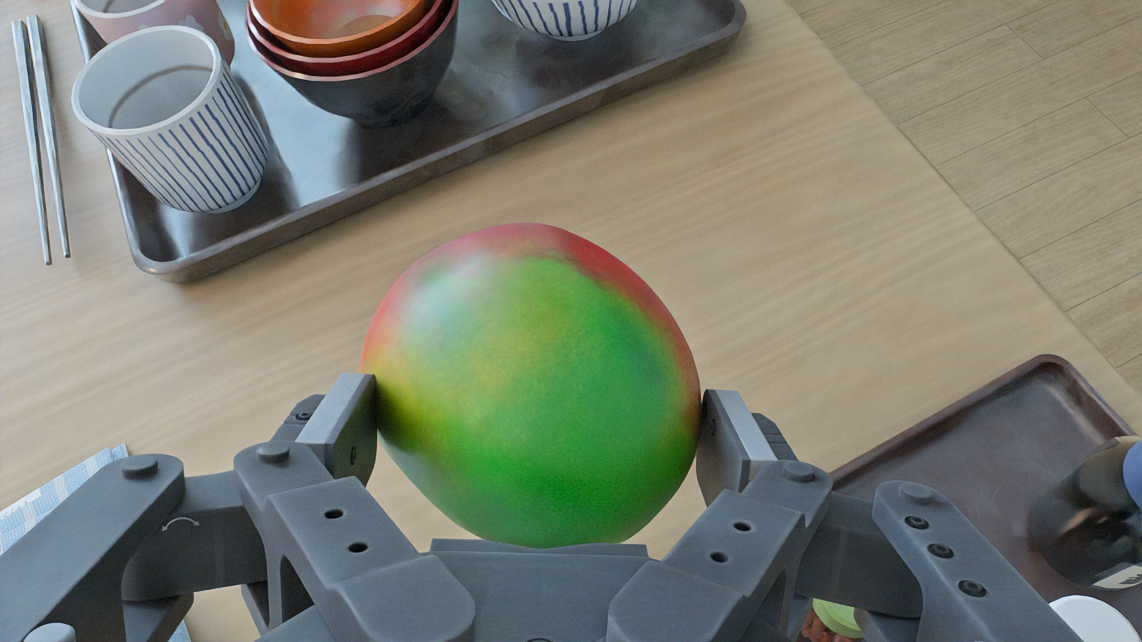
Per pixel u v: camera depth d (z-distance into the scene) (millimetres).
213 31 522
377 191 493
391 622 85
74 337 478
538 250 179
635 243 483
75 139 555
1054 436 404
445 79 550
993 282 454
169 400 453
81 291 493
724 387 434
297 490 114
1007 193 1385
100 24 486
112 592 108
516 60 554
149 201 511
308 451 136
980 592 111
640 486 159
